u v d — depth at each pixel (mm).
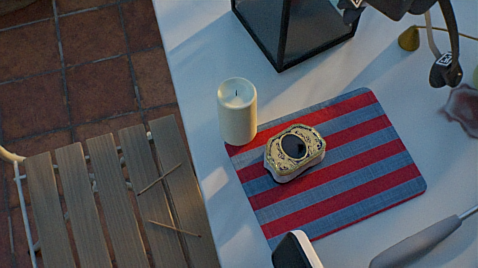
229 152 808
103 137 1142
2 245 1503
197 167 800
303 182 787
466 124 834
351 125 829
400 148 812
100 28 1839
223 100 752
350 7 643
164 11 927
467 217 740
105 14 1866
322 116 835
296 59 869
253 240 752
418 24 919
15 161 1129
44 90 1730
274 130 824
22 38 1822
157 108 1703
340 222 761
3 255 1490
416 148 815
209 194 781
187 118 835
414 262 738
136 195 1086
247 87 763
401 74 874
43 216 1064
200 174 795
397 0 457
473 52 895
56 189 1090
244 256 742
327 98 853
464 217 738
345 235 755
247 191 781
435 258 740
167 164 1116
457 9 936
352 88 861
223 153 810
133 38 1821
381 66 880
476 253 743
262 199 776
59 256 1029
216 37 903
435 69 623
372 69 877
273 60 869
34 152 1633
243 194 782
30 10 1875
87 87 1735
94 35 1826
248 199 776
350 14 659
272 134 821
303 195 779
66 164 1114
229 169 799
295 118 833
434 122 835
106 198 1083
